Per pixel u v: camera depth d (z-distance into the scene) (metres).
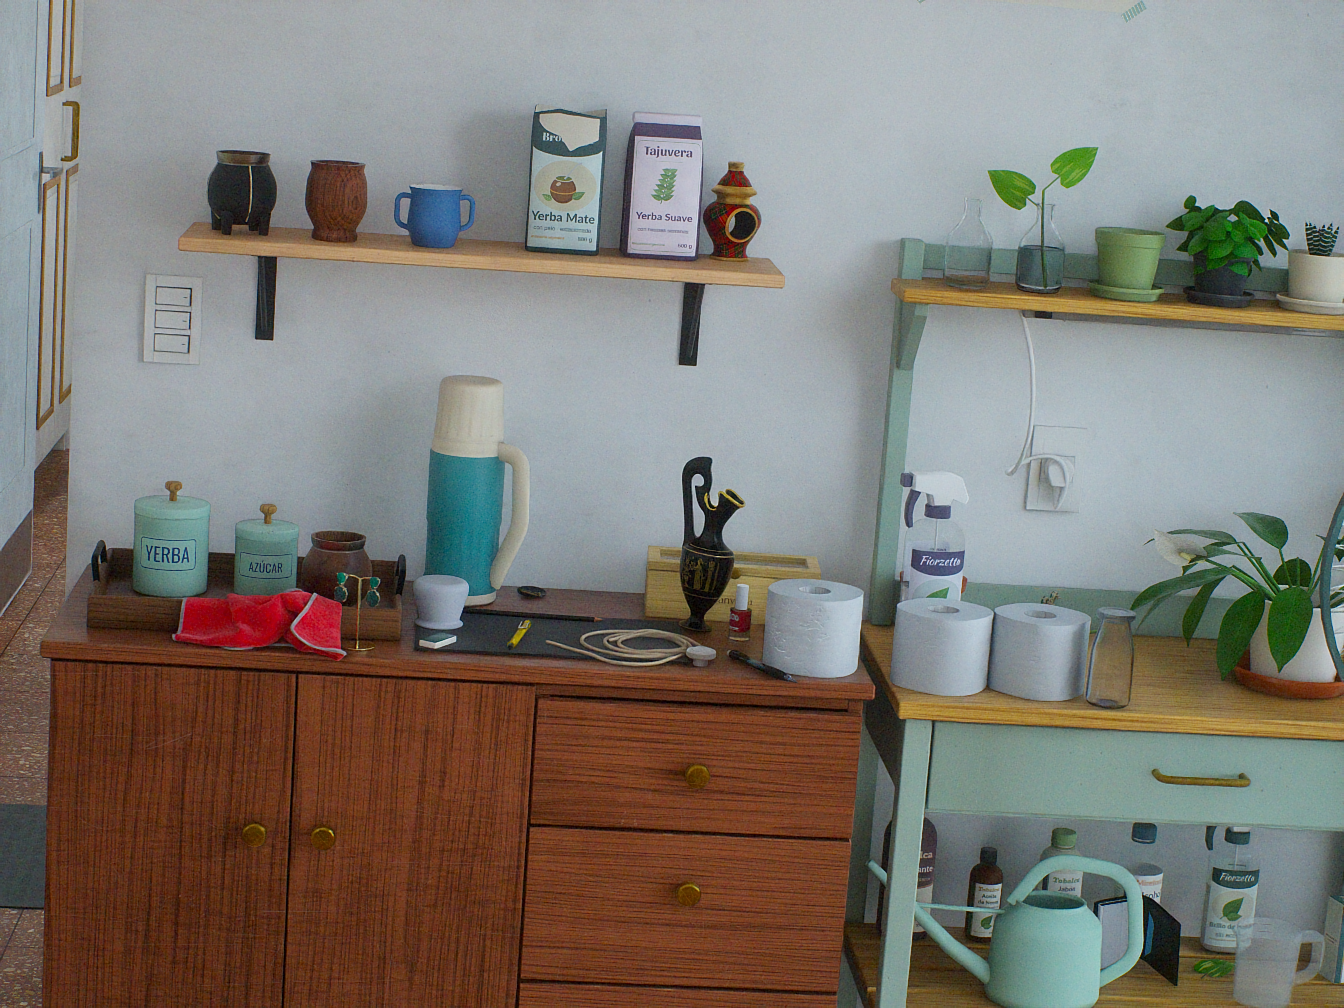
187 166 3.641
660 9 3.643
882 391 3.765
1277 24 3.703
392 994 3.434
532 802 3.398
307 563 3.466
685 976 3.456
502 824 3.401
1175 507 3.826
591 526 3.774
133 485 3.719
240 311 3.683
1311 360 3.798
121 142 3.628
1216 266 3.606
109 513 3.725
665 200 3.584
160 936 3.399
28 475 6.921
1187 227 3.593
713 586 3.562
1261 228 3.620
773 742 3.404
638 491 3.769
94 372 3.686
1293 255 3.649
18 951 4.549
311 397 3.713
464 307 3.703
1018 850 3.909
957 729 3.428
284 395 3.710
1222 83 3.713
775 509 3.787
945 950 3.589
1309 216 3.758
